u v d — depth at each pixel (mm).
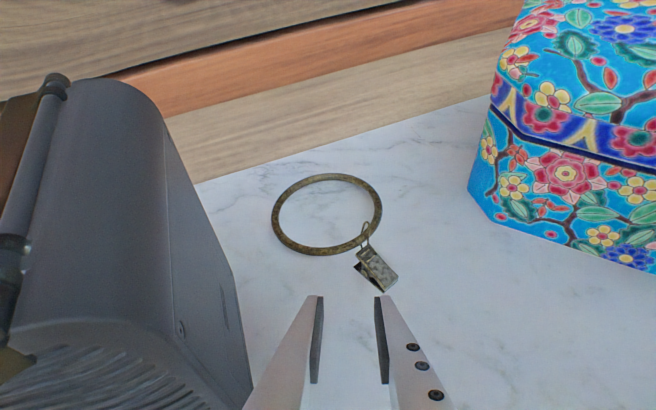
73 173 84
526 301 175
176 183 119
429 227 205
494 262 189
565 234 186
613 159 153
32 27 222
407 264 192
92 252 72
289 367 99
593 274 181
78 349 68
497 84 168
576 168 161
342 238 205
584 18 163
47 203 78
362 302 180
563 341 162
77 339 66
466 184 223
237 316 167
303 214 217
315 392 156
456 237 200
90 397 81
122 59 252
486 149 191
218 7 252
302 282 189
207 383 92
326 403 153
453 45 328
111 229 78
